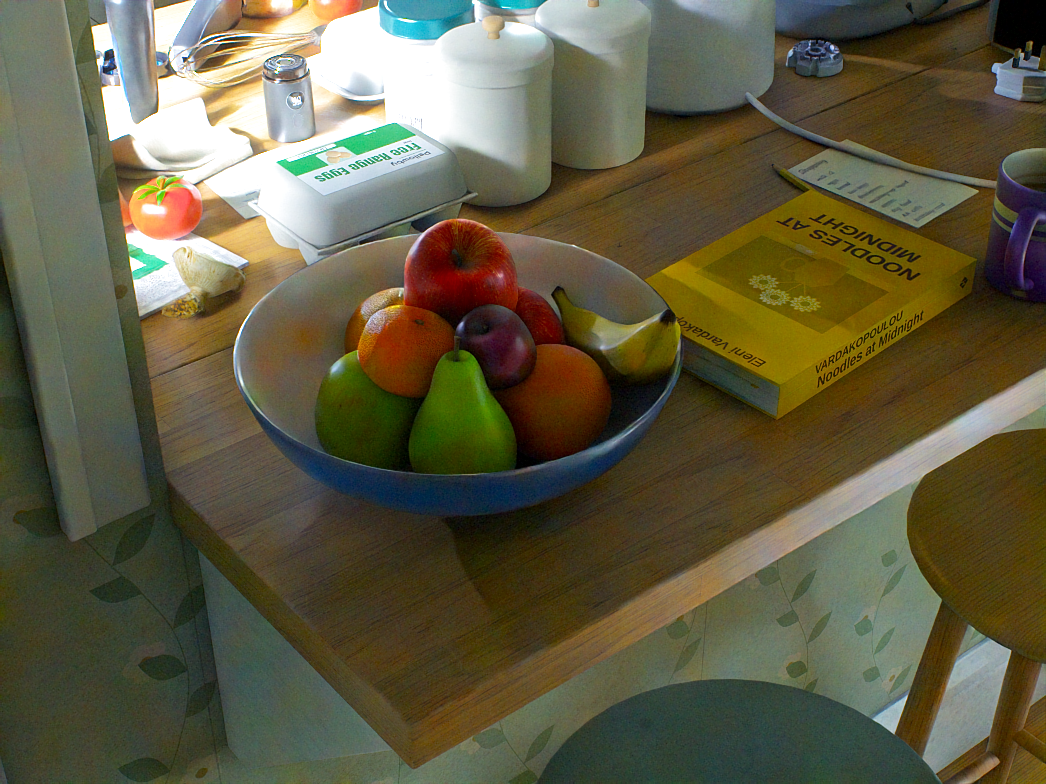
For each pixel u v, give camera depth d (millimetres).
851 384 1205
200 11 1659
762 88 1571
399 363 1023
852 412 1177
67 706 1150
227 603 1149
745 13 1511
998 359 1229
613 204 1427
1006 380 1207
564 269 1184
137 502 1086
